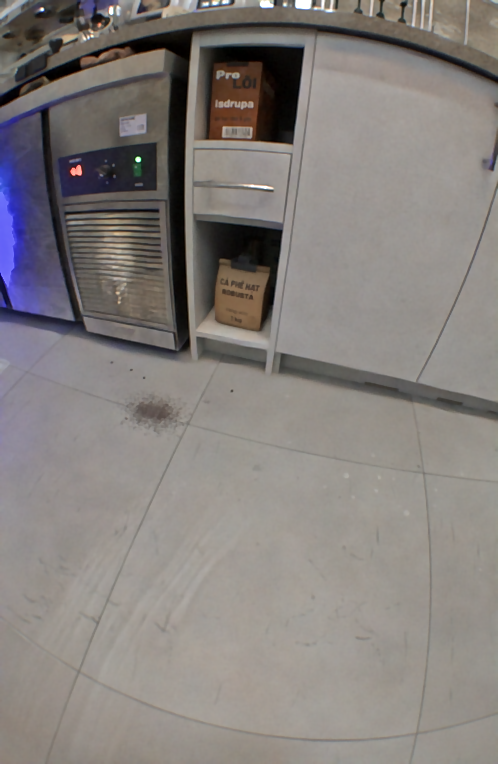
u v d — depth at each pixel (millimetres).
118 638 328
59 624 316
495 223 440
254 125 484
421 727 200
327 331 719
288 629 379
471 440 718
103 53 332
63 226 630
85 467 575
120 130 453
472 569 440
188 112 445
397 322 655
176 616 380
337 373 864
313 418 751
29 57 435
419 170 431
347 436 714
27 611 312
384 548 497
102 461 594
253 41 326
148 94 397
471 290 550
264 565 470
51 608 334
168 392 775
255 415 744
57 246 680
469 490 594
